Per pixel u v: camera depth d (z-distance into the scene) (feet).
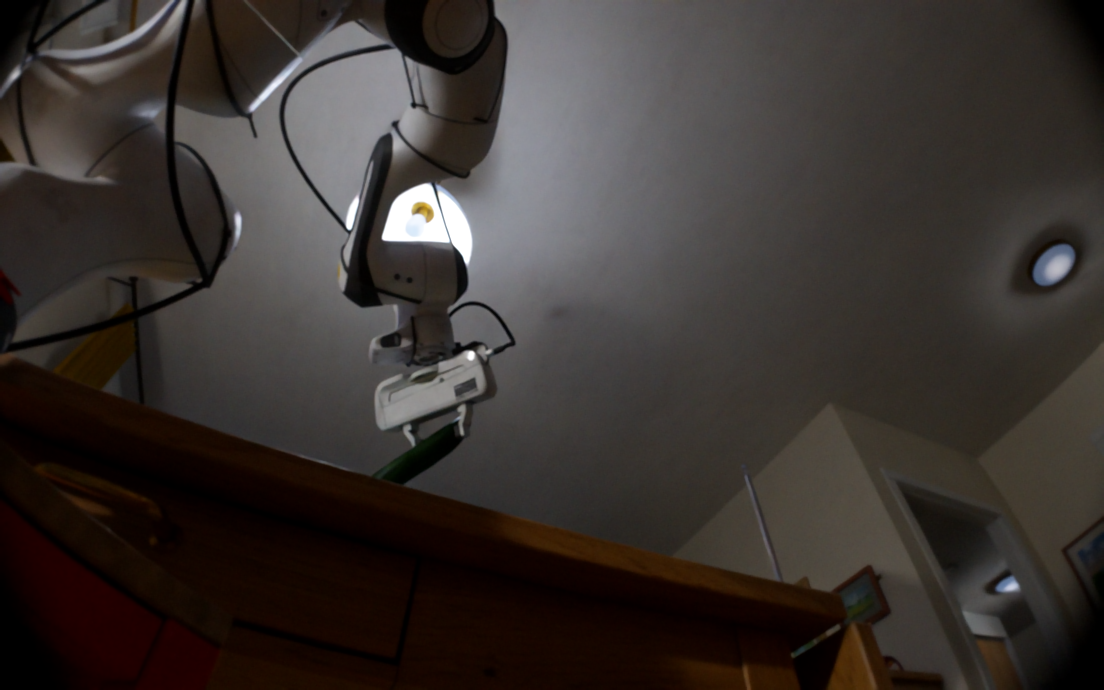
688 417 9.361
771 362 8.602
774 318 8.091
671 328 8.228
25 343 1.137
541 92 6.231
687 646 1.531
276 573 1.218
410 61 6.030
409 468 2.452
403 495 1.356
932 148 6.475
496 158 6.706
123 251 1.316
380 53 5.974
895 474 8.091
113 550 0.649
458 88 1.901
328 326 8.295
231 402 9.330
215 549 1.195
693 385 8.916
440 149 2.051
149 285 7.871
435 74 1.868
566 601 1.494
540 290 7.852
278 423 9.619
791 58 5.931
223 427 9.729
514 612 1.408
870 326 8.152
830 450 8.726
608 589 1.513
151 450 1.198
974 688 5.278
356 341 8.463
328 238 7.392
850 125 6.358
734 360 8.587
